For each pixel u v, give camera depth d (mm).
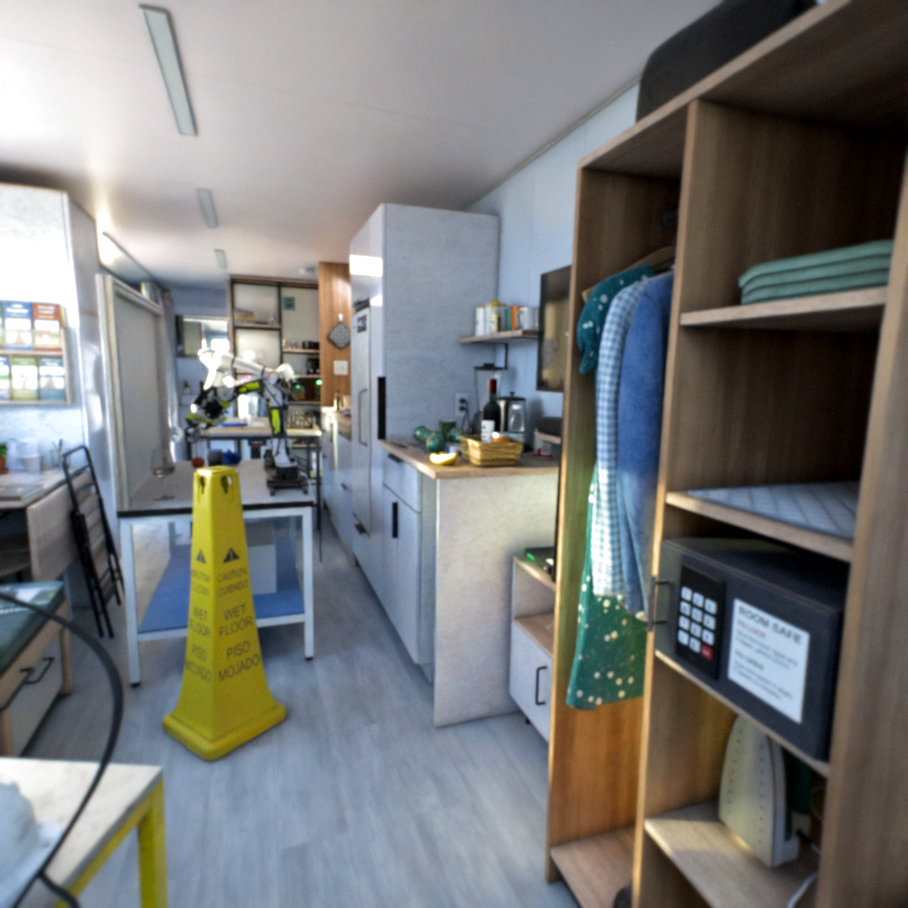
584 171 1208
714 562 889
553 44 1622
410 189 2907
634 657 1345
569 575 1344
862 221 1052
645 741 1071
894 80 858
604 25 1535
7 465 2840
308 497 2455
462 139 2276
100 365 3227
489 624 2072
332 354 5035
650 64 1120
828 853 736
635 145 1088
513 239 2656
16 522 2887
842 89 881
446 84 1851
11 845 664
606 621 1291
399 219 2628
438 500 1939
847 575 837
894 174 1060
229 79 1861
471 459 2103
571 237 2185
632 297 1102
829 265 785
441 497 1938
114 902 1401
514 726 2080
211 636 1915
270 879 1458
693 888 1158
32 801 783
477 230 2757
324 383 5048
